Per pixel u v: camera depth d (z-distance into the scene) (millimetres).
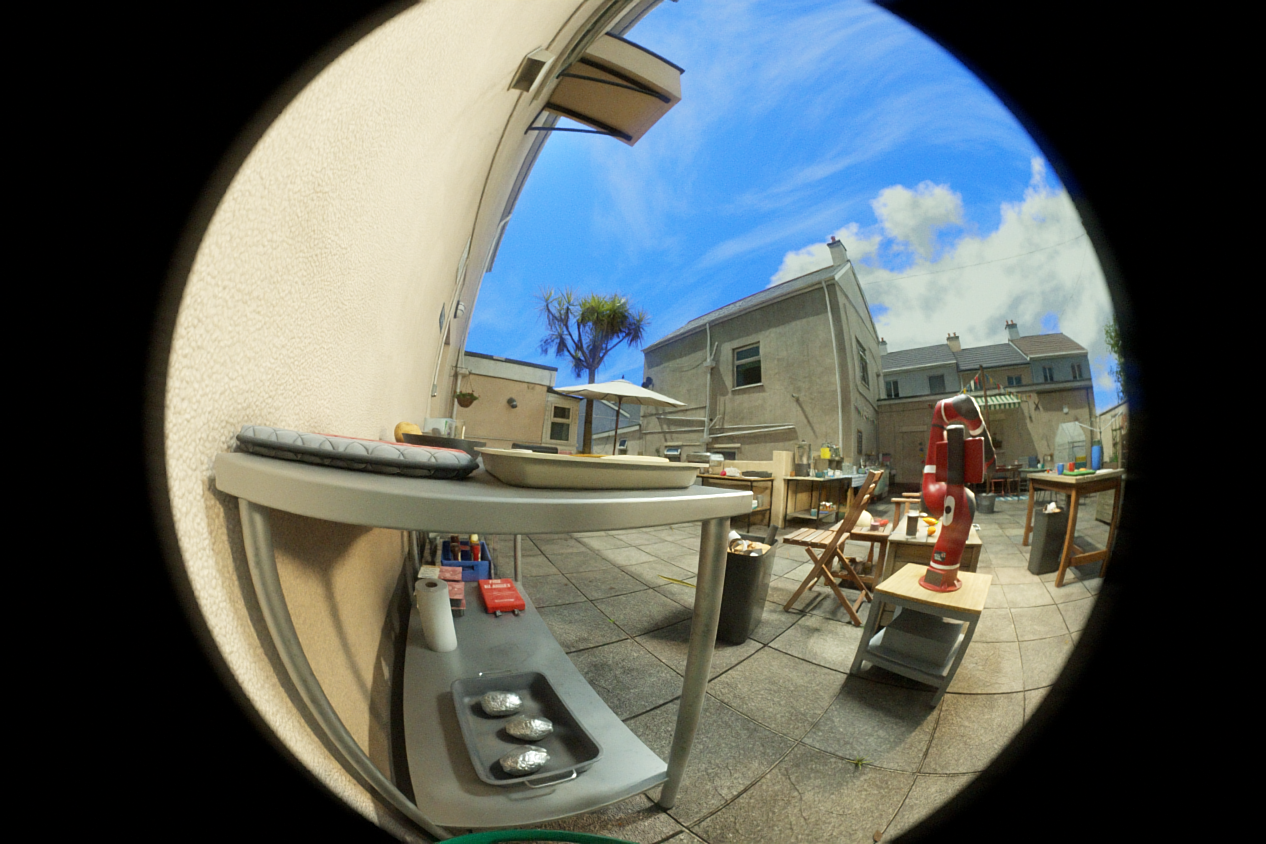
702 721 652
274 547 131
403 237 494
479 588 1084
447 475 255
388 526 149
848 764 289
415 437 552
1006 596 626
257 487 75
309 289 186
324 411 314
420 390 1443
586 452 7306
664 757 489
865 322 8504
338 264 243
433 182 506
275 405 160
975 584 511
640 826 214
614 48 1437
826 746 406
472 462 293
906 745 236
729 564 1228
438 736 278
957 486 658
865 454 6783
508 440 6162
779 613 1435
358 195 202
